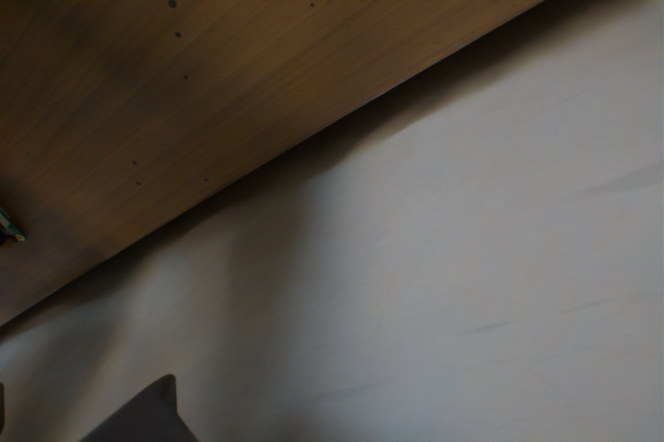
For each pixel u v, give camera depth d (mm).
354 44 182
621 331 103
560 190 137
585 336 108
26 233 320
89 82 216
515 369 115
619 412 94
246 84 203
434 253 156
